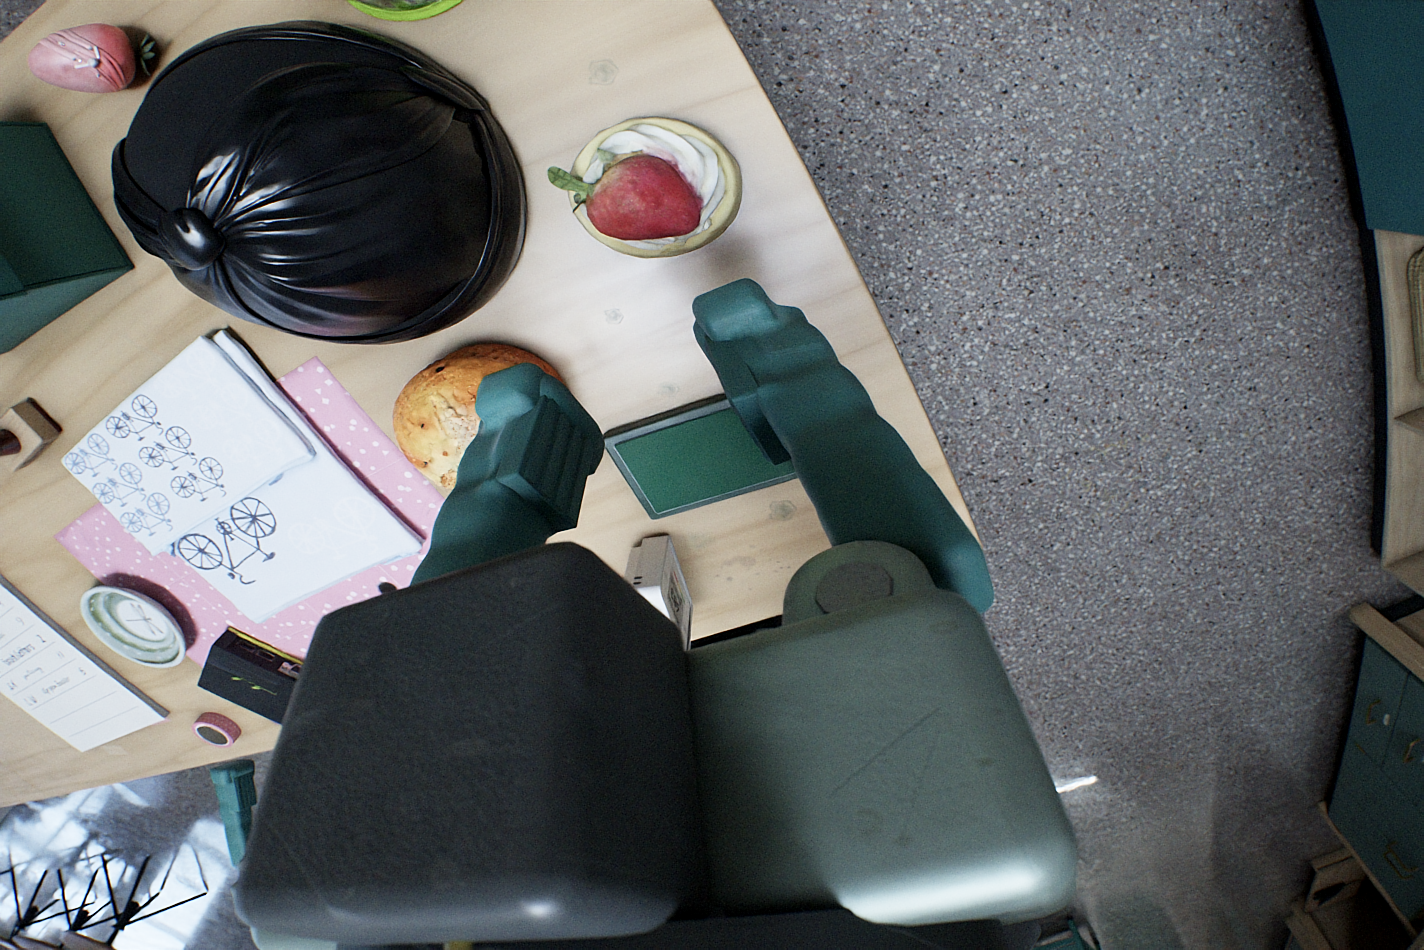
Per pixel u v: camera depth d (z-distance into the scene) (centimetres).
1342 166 106.8
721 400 37.2
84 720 54.1
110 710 53.0
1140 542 153.4
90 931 325.5
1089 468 142.8
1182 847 235.5
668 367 37.3
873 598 8.0
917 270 121.2
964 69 102.2
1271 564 157.8
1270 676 180.9
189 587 45.7
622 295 35.2
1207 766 204.3
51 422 38.1
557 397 15.5
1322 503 148.1
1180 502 147.6
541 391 15.3
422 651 5.4
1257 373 130.6
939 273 121.4
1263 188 110.4
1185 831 228.2
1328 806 221.6
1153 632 169.0
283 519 41.3
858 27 99.0
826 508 9.8
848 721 5.8
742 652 6.8
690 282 34.9
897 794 5.1
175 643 47.3
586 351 36.8
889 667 6.0
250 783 43.7
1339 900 269.8
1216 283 120.8
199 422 37.0
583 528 42.8
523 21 27.8
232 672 46.8
